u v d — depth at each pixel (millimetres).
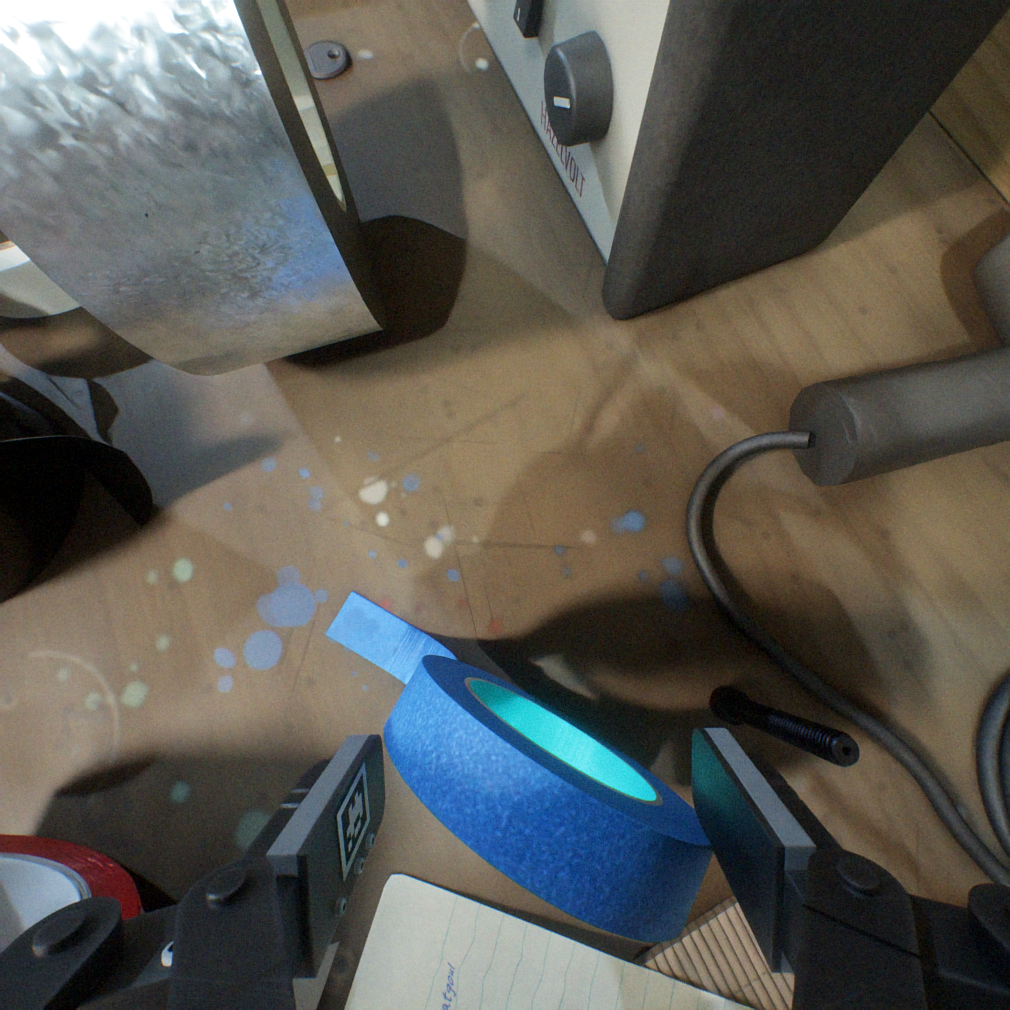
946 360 160
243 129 94
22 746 166
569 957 149
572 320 207
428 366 202
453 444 193
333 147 191
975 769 167
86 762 165
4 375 199
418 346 204
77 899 136
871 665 175
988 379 150
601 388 200
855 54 123
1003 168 219
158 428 194
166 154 94
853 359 204
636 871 85
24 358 201
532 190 224
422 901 155
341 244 128
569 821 84
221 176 99
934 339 207
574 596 180
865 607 180
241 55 88
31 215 95
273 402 197
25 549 170
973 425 152
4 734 167
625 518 187
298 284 124
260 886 67
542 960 149
